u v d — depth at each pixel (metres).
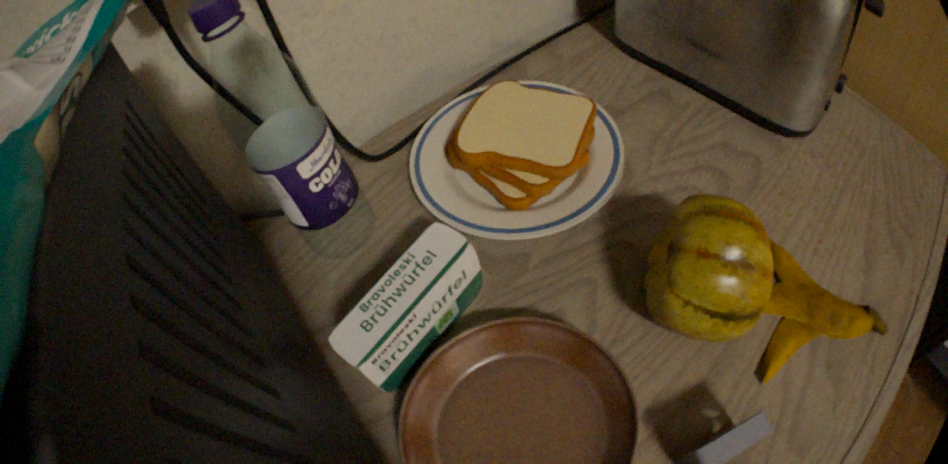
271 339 0.222
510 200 0.354
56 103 0.068
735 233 0.225
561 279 0.331
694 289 0.229
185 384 0.106
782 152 0.362
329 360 0.321
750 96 0.369
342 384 0.308
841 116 0.376
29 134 0.056
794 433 0.223
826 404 0.226
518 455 0.257
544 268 0.339
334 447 0.193
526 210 0.357
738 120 0.395
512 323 0.293
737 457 0.226
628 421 0.245
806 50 0.290
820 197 0.325
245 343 0.179
